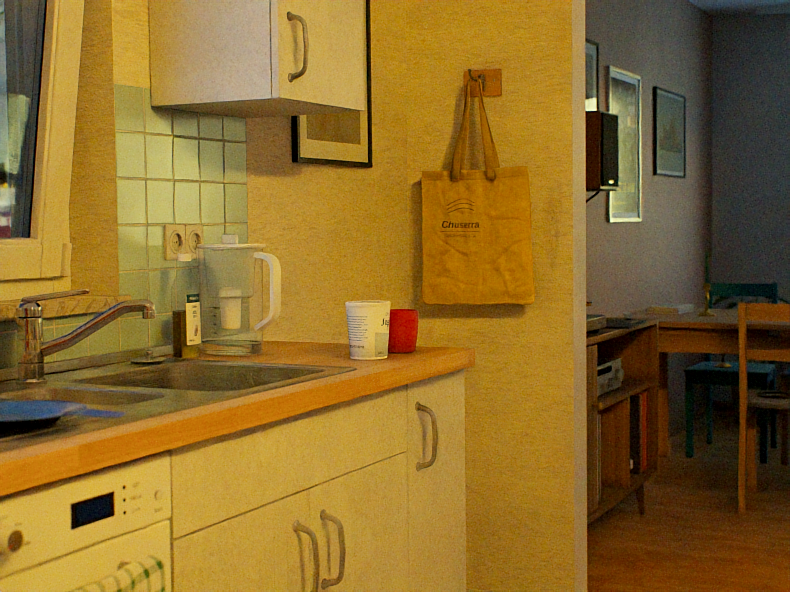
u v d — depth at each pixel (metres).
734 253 7.659
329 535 2.281
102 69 2.621
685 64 7.041
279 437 2.121
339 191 3.482
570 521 3.687
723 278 7.698
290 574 2.160
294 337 3.277
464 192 3.686
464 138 3.706
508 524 3.778
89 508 1.681
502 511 3.785
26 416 1.861
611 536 4.694
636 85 6.118
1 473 1.507
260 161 3.118
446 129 3.798
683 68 7.000
